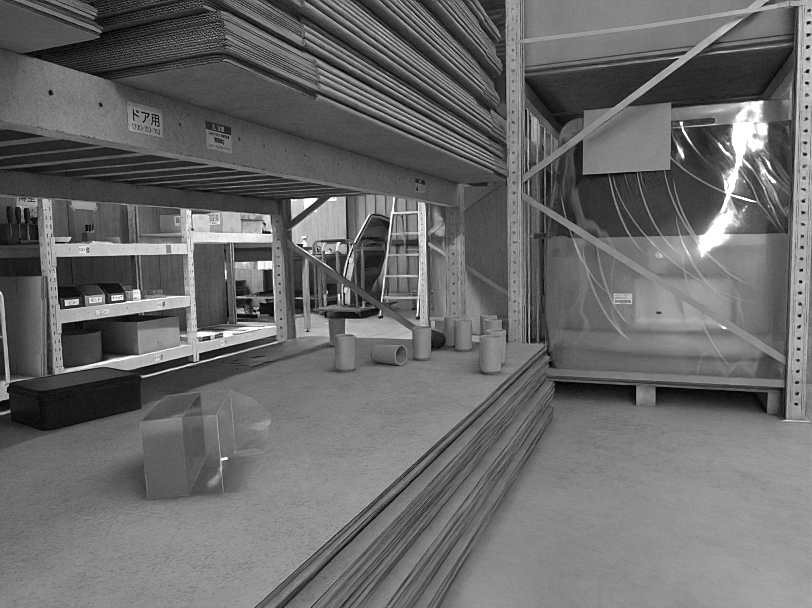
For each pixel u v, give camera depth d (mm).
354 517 1082
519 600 1436
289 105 1362
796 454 2373
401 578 1200
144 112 1208
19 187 2083
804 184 2719
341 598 1000
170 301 4413
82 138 1097
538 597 1447
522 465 2263
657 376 3042
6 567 928
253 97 1284
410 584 1209
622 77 3365
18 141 1549
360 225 8722
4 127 988
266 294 8821
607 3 3028
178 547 982
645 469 2254
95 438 1579
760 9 2715
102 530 1049
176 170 2279
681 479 2150
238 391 2081
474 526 1684
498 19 5320
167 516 1101
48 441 1561
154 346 4324
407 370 2379
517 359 2559
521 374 2488
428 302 5780
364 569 1079
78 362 3820
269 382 2217
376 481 1246
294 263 8989
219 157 1418
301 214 3508
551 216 3156
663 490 2058
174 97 1269
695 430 2709
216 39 1032
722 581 1495
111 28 1110
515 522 1845
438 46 2078
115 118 1144
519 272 3206
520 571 1565
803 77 2683
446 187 2947
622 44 3030
